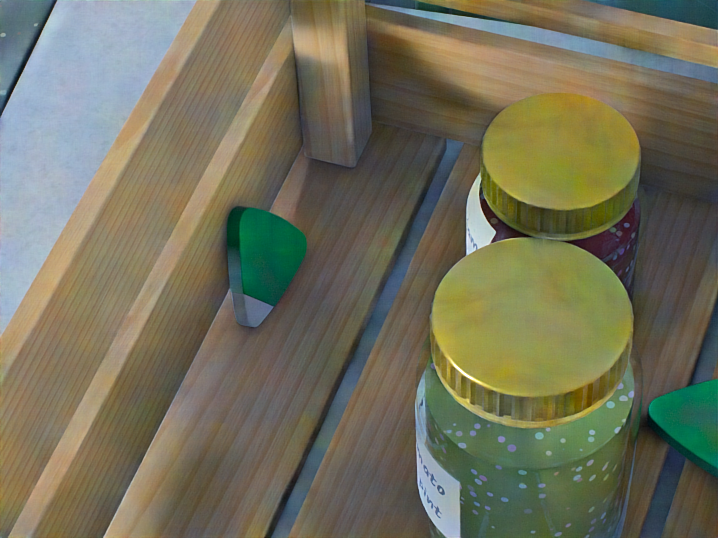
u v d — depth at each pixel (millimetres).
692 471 785
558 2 813
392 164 894
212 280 824
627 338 668
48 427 698
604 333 670
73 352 703
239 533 782
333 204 882
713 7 996
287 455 803
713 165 842
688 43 796
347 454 801
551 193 756
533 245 695
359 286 853
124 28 976
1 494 673
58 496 722
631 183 763
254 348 837
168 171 747
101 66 961
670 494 793
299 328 842
